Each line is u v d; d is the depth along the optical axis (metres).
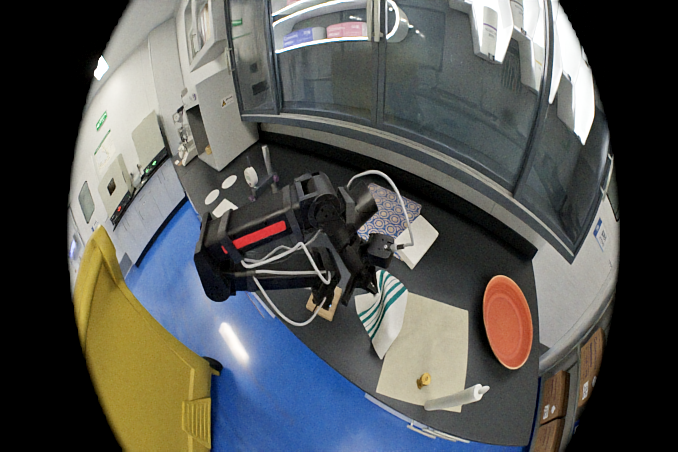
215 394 0.905
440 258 0.581
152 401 0.275
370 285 0.406
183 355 0.641
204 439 0.521
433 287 0.520
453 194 0.692
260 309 1.378
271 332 1.267
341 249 0.379
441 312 0.468
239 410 0.879
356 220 0.342
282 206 0.273
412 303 0.496
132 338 0.282
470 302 0.471
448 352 0.396
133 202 1.309
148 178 1.522
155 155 1.595
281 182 0.885
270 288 0.354
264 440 0.782
